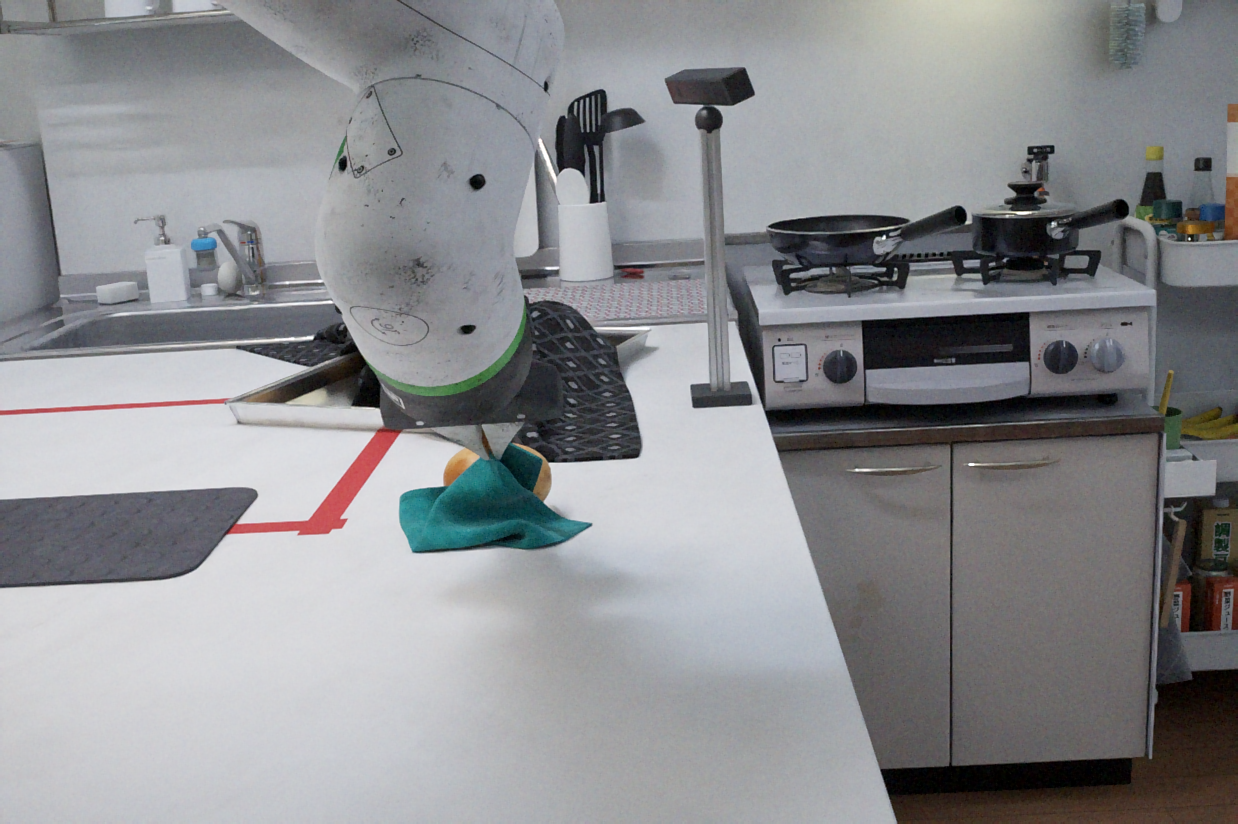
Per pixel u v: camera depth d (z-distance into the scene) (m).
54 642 0.894
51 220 2.627
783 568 0.949
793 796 0.656
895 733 2.117
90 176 2.484
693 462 1.210
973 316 1.983
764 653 0.816
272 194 2.482
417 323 0.732
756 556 0.975
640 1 2.381
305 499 1.171
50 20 2.393
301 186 2.477
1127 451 1.998
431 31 0.742
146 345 1.993
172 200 2.490
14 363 1.857
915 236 1.963
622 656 0.824
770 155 2.438
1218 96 2.388
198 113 2.451
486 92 0.741
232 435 1.400
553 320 1.531
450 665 0.826
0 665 0.862
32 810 0.683
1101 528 2.027
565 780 0.684
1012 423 1.978
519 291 0.804
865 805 0.644
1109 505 2.018
